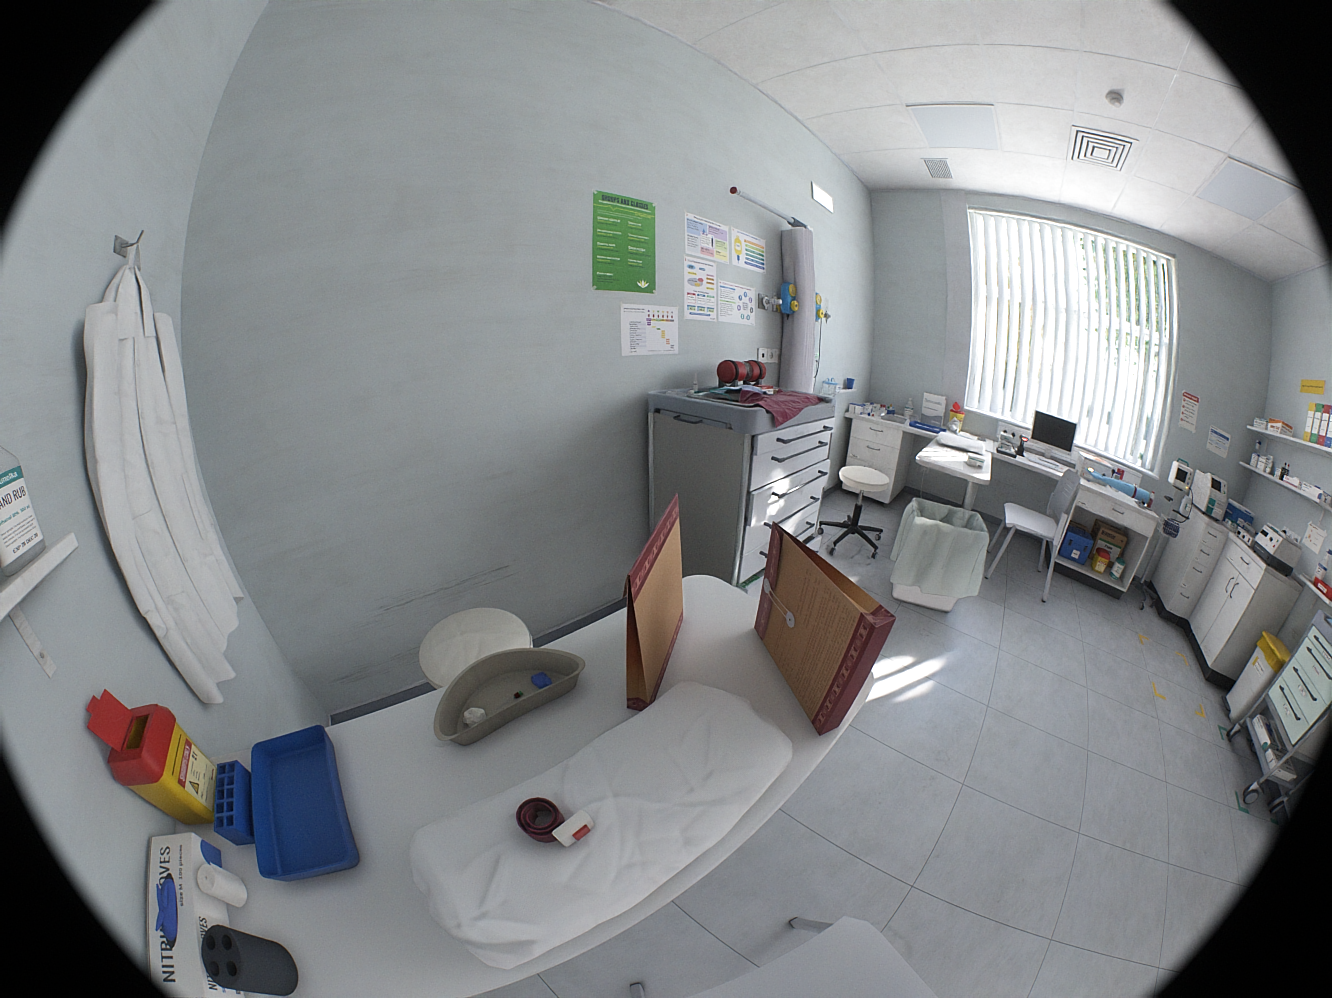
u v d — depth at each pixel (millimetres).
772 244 1734
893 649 1423
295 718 614
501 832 232
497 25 432
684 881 240
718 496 1321
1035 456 1993
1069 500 1275
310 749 284
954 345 2412
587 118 875
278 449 662
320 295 621
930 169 1615
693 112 1108
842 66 836
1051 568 1402
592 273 1176
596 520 1543
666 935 445
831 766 942
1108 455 1439
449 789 318
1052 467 1678
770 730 368
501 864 196
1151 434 1034
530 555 1377
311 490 768
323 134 360
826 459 1607
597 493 1506
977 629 1415
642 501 1683
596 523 1548
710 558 1438
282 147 286
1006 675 1082
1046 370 1827
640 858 225
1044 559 1871
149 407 193
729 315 1684
